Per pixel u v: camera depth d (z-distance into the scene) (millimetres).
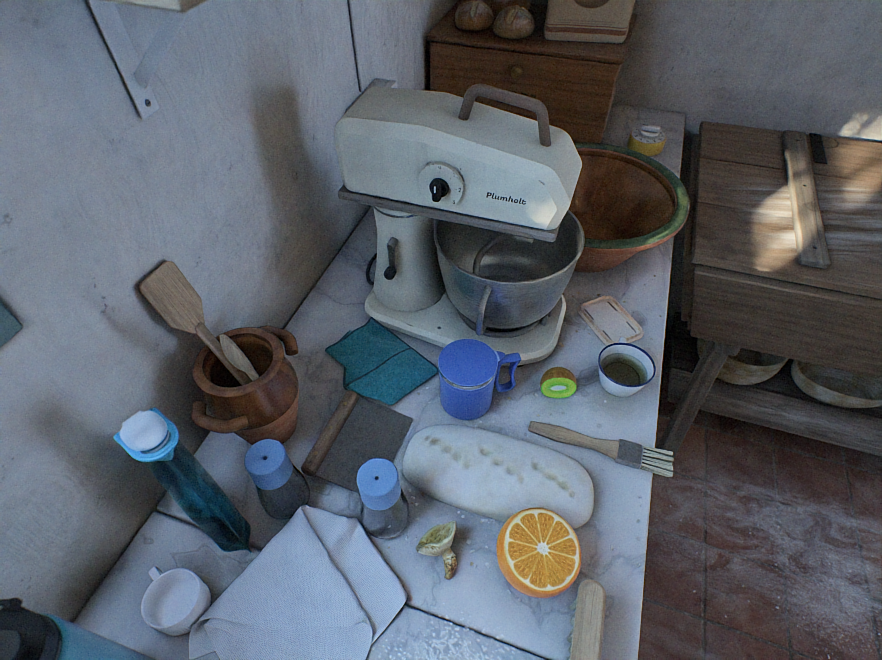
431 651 612
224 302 775
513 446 725
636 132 1298
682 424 1521
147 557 686
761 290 1048
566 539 628
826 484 1604
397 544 691
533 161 646
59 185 500
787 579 1431
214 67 648
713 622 1367
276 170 819
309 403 836
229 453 781
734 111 1395
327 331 935
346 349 898
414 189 719
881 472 1629
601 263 969
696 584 1424
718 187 1197
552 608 640
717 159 1273
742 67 1319
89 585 661
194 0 346
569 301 975
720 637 1343
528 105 639
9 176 457
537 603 644
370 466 626
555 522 637
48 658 419
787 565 1454
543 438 790
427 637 621
